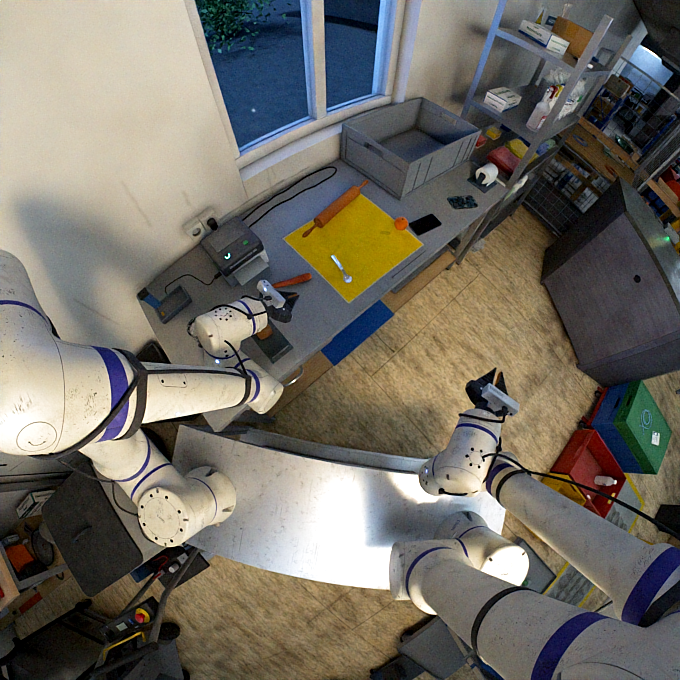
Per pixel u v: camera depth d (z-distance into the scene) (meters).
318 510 0.776
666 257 0.921
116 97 0.425
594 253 1.363
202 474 0.745
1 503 0.914
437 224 1.088
